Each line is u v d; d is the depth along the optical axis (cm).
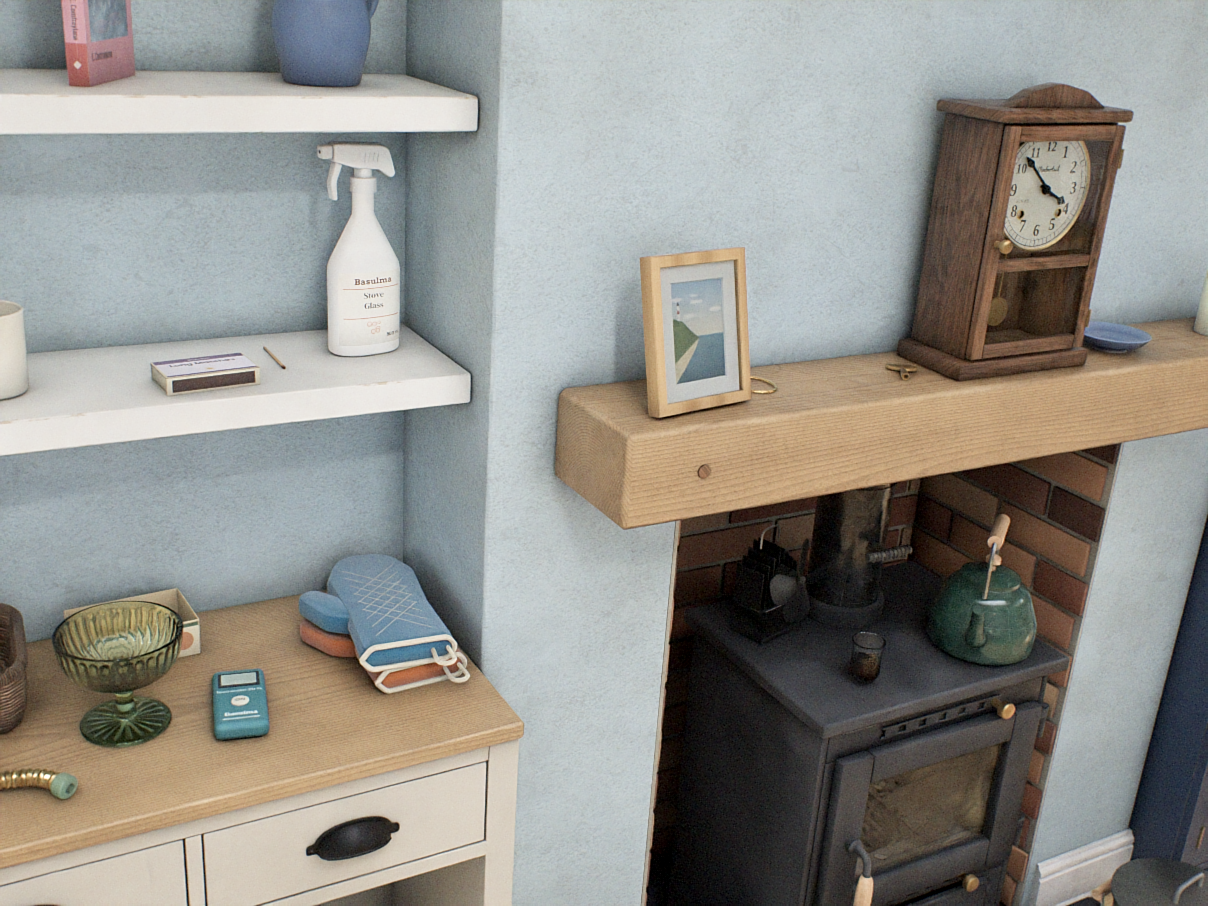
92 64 136.5
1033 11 179.9
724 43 157.8
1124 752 258.7
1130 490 229.3
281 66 150.6
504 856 170.0
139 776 146.7
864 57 168.7
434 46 161.2
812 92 166.6
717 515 243.7
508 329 157.1
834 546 215.3
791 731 200.6
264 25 160.0
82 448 167.2
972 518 257.3
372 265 163.0
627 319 165.0
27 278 156.9
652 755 194.5
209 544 180.4
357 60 150.7
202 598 182.8
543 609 174.7
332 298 163.6
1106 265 205.5
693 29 155.1
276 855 152.4
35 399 144.5
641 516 153.5
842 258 178.7
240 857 150.1
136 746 152.0
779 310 176.5
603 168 155.7
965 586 210.1
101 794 143.2
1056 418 184.0
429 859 164.0
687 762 230.3
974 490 254.9
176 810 142.0
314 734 156.5
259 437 178.5
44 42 148.9
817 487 165.9
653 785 196.8
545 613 175.1
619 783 193.2
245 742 154.1
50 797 142.2
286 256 171.5
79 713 157.5
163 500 175.0
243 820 148.4
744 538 249.2
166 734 154.6
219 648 173.8
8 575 168.3
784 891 207.9
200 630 177.9
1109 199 177.5
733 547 248.7
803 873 202.9
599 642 181.6
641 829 198.9
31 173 153.1
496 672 174.6
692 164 161.6
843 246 178.0
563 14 146.4
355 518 190.2
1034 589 244.3
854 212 176.9
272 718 159.1
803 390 168.2
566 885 195.2
